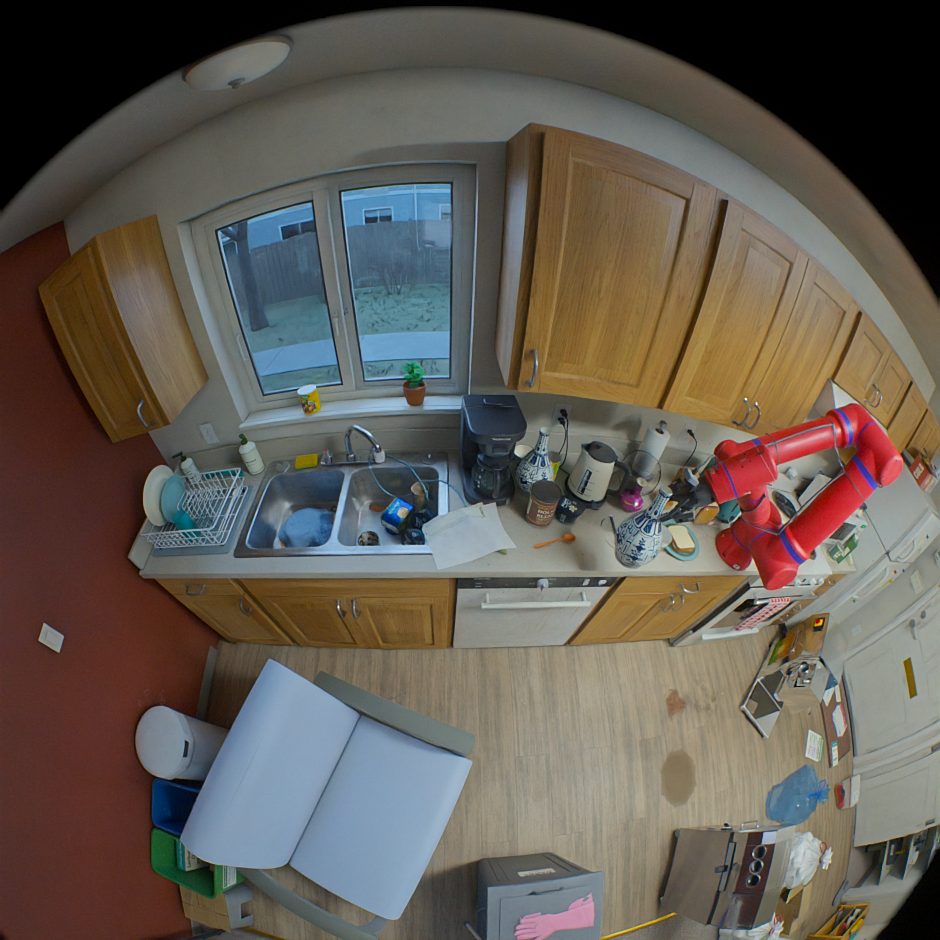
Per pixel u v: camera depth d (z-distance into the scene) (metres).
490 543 1.146
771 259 0.344
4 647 0.482
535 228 0.501
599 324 0.684
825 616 1.312
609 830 1.374
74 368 0.579
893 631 1.030
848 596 1.193
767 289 0.431
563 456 1.430
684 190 0.296
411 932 1.117
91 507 0.936
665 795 1.435
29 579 0.625
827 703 1.504
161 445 1.311
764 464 0.569
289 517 1.394
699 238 0.398
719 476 0.663
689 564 1.138
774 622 1.766
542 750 1.635
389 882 0.974
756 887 0.582
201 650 1.749
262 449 1.399
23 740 0.476
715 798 1.367
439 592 1.290
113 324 0.527
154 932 0.630
